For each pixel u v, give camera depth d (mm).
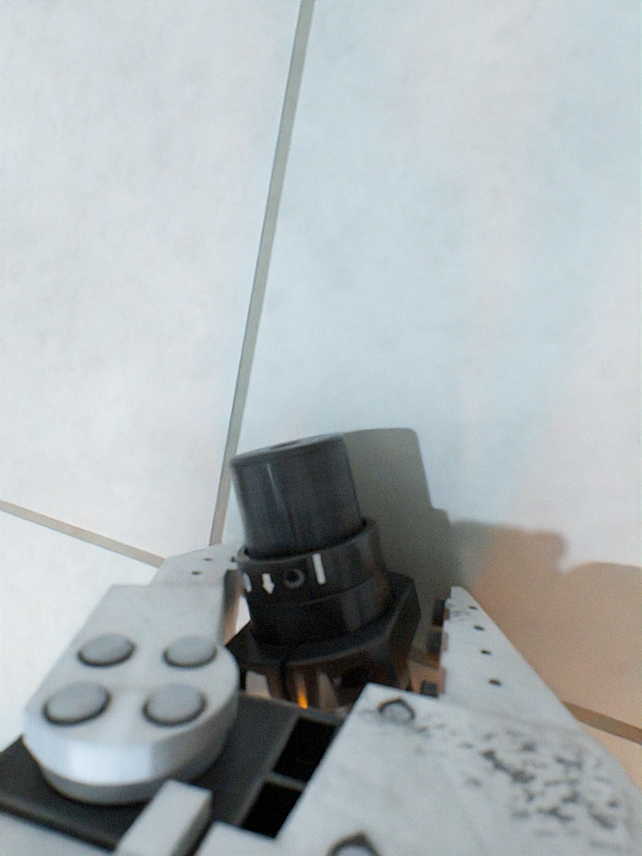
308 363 138
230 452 148
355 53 126
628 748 125
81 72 149
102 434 160
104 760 53
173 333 149
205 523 152
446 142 122
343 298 133
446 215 124
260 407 143
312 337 137
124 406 156
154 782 56
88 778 53
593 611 124
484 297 124
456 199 123
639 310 115
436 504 132
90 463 162
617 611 122
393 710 66
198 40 137
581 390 120
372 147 127
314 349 137
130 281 151
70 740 53
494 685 85
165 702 57
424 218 126
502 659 94
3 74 156
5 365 168
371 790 54
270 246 138
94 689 59
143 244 149
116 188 149
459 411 128
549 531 125
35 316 162
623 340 116
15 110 156
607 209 114
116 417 158
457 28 119
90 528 165
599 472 120
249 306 141
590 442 120
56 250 157
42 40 151
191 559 130
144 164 146
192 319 147
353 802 52
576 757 60
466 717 66
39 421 166
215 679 64
